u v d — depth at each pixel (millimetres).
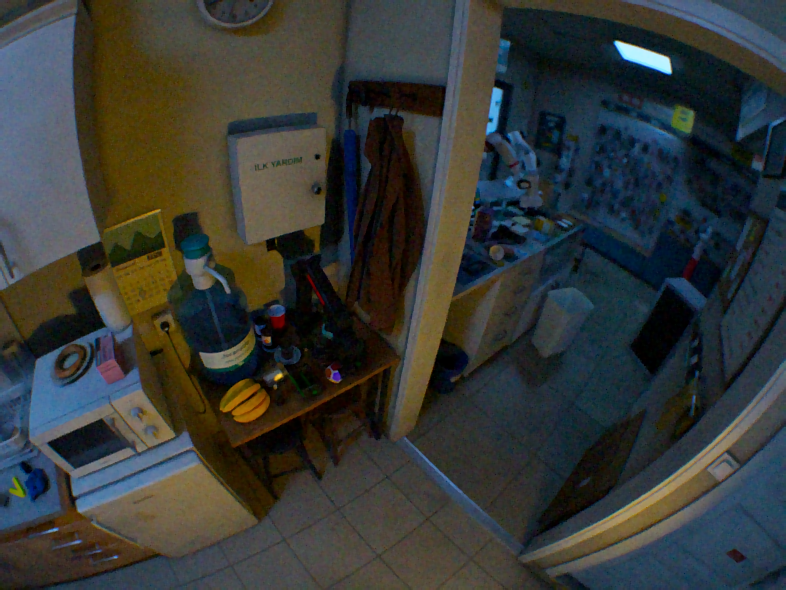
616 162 3597
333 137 1165
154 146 750
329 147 1181
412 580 1128
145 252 905
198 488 840
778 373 254
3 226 328
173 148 799
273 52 812
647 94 2748
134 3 407
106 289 719
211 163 918
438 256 1040
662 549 560
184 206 932
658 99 2639
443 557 1230
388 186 888
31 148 314
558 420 1926
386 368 1382
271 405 1102
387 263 1032
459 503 1481
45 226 425
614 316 2954
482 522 1382
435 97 757
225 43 694
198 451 860
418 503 1484
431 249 1018
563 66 3565
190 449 821
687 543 474
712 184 2423
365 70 928
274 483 1501
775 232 425
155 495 717
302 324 1322
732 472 343
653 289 3576
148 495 696
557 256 2511
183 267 1043
